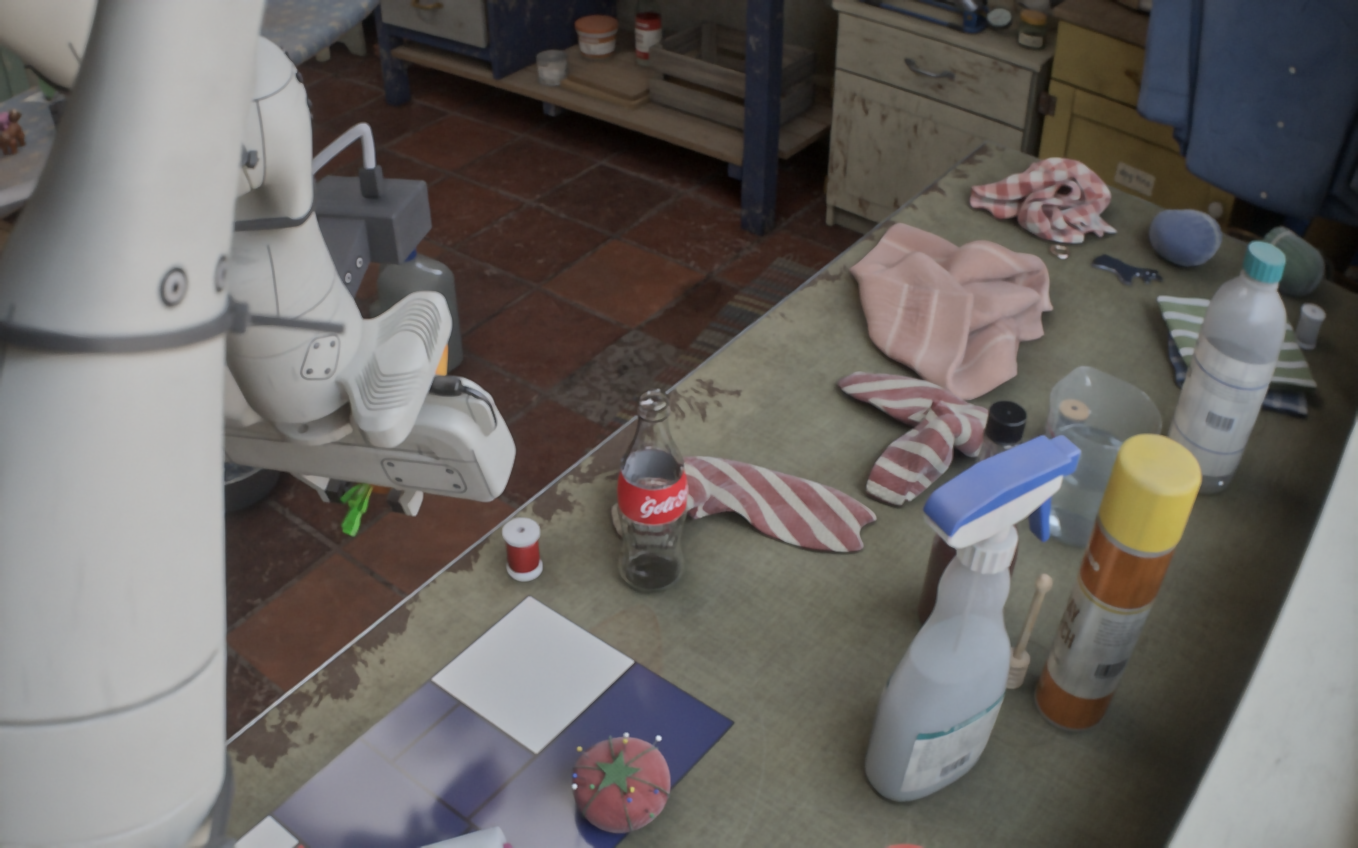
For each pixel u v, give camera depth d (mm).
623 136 3467
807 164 3303
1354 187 1556
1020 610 915
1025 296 1149
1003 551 656
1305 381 1068
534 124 3557
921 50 2546
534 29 3345
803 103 3078
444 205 3218
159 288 217
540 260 2986
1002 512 637
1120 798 783
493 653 915
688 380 1142
